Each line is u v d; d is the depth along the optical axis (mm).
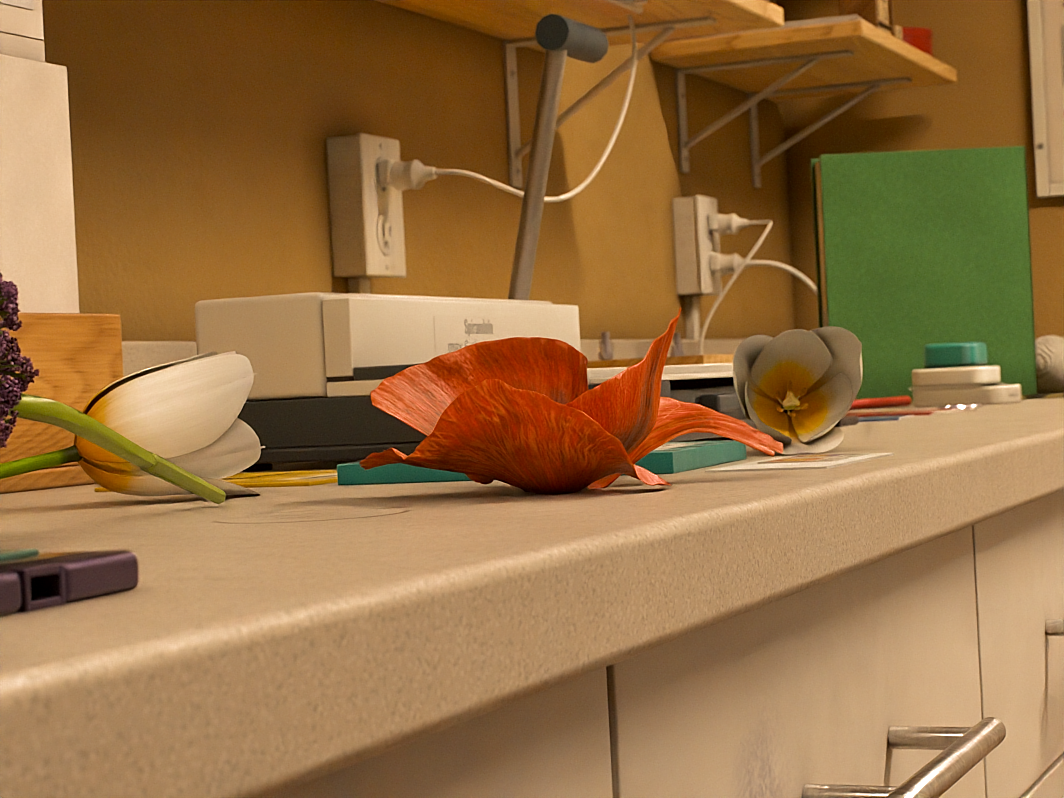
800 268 3007
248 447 857
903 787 769
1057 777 1264
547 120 1439
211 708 377
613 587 555
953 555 1036
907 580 949
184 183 1583
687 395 1191
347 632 423
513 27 2052
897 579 933
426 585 459
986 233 2206
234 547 577
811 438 1036
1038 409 1666
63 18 1454
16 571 422
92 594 443
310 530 633
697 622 615
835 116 2982
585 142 2318
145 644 363
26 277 1068
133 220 1520
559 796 582
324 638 415
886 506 818
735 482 786
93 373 1097
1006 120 2893
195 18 1607
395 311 1182
